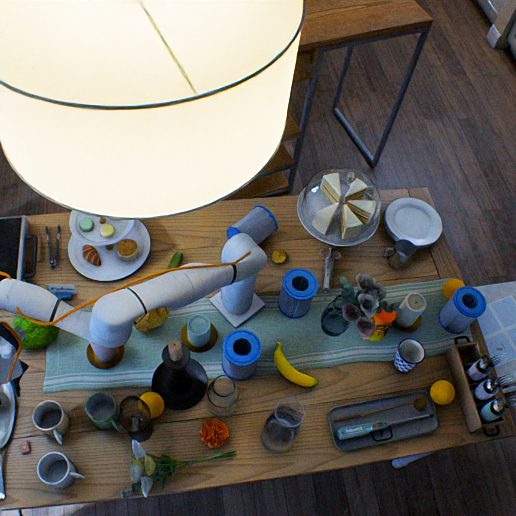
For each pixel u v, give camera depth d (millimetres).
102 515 2009
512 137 3319
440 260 1860
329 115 3250
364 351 1656
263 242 1834
